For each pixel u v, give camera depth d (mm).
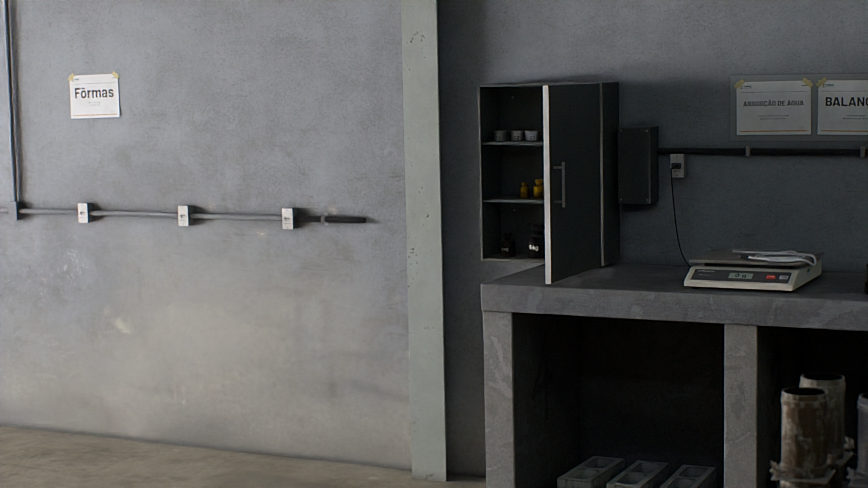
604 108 6309
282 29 7139
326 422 7262
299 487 6818
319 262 7185
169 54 7429
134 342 7706
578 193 6081
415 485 6819
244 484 6892
